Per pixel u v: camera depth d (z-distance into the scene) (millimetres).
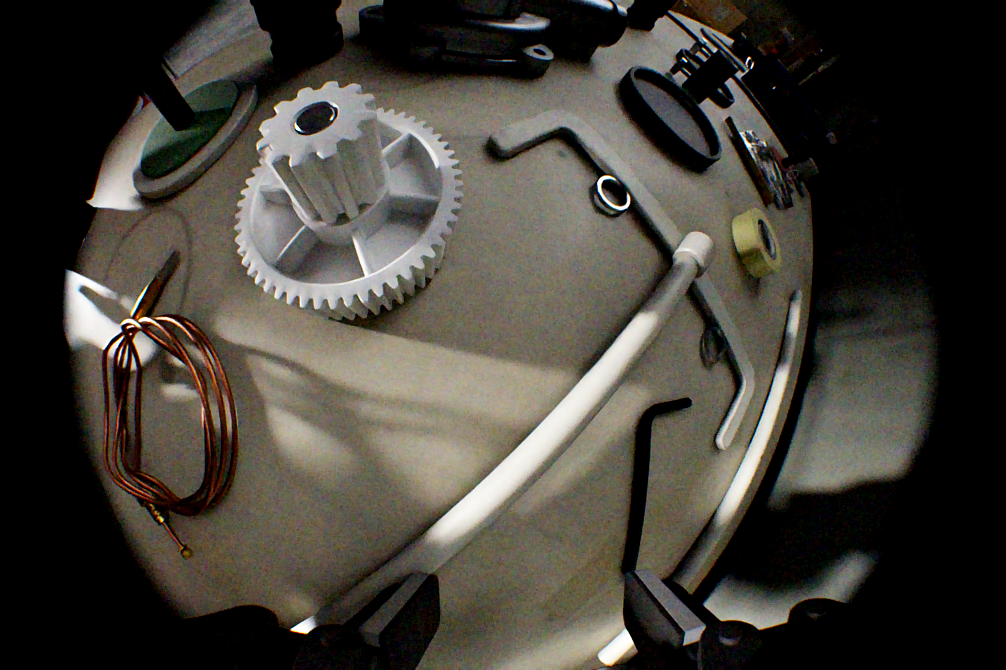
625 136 140
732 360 137
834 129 386
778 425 160
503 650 82
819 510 100
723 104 219
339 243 78
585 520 102
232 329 74
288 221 74
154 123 55
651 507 113
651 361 121
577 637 92
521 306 106
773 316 170
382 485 83
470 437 94
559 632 91
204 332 69
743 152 198
